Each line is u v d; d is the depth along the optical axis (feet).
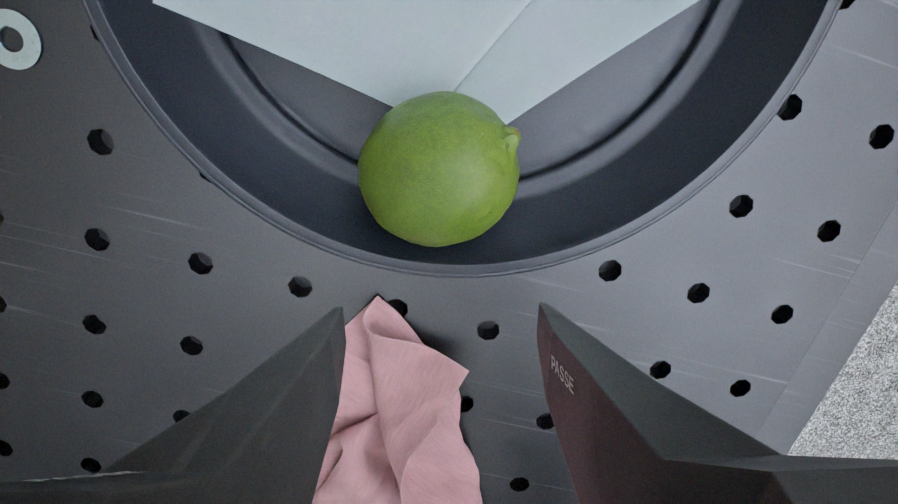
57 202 0.867
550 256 0.783
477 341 0.985
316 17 0.648
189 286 0.929
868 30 0.798
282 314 0.954
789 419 1.084
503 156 0.666
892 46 0.808
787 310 0.996
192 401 1.020
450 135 0.640
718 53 0.774
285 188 0.782
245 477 0.249
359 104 0.807
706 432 0.250
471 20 0.667
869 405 4.056
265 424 0.267
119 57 0.667
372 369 0.973
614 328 0.982
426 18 0.661
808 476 0.164
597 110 0.821
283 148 0.807
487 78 0.745
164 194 0.867
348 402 0.997
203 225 0.888
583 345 0.338
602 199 0.814
